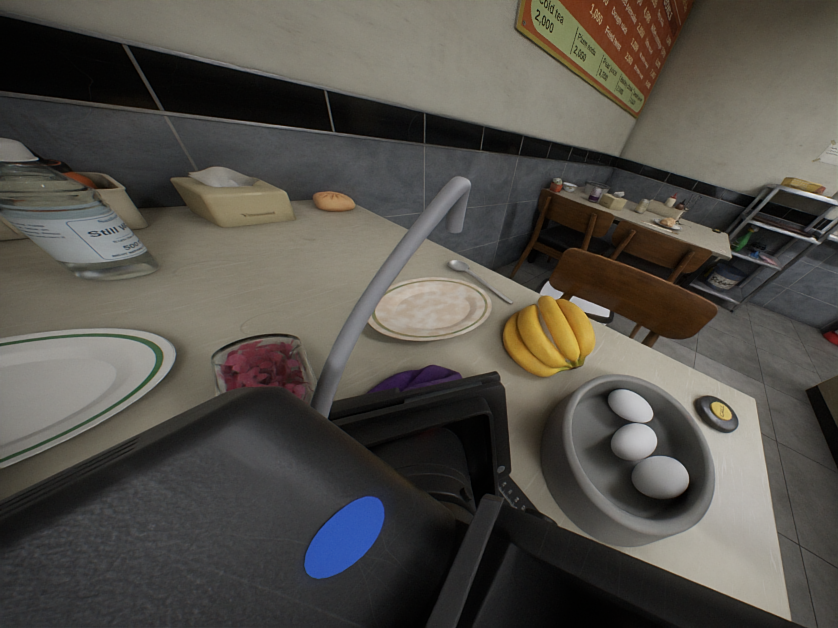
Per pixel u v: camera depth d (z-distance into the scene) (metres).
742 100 1.836
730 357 1.603
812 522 0.884
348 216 0.675
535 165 1.426
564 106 1.322
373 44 0.621
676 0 1.510
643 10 1.328
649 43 1.567
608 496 0.265
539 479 0.276
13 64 0.349
